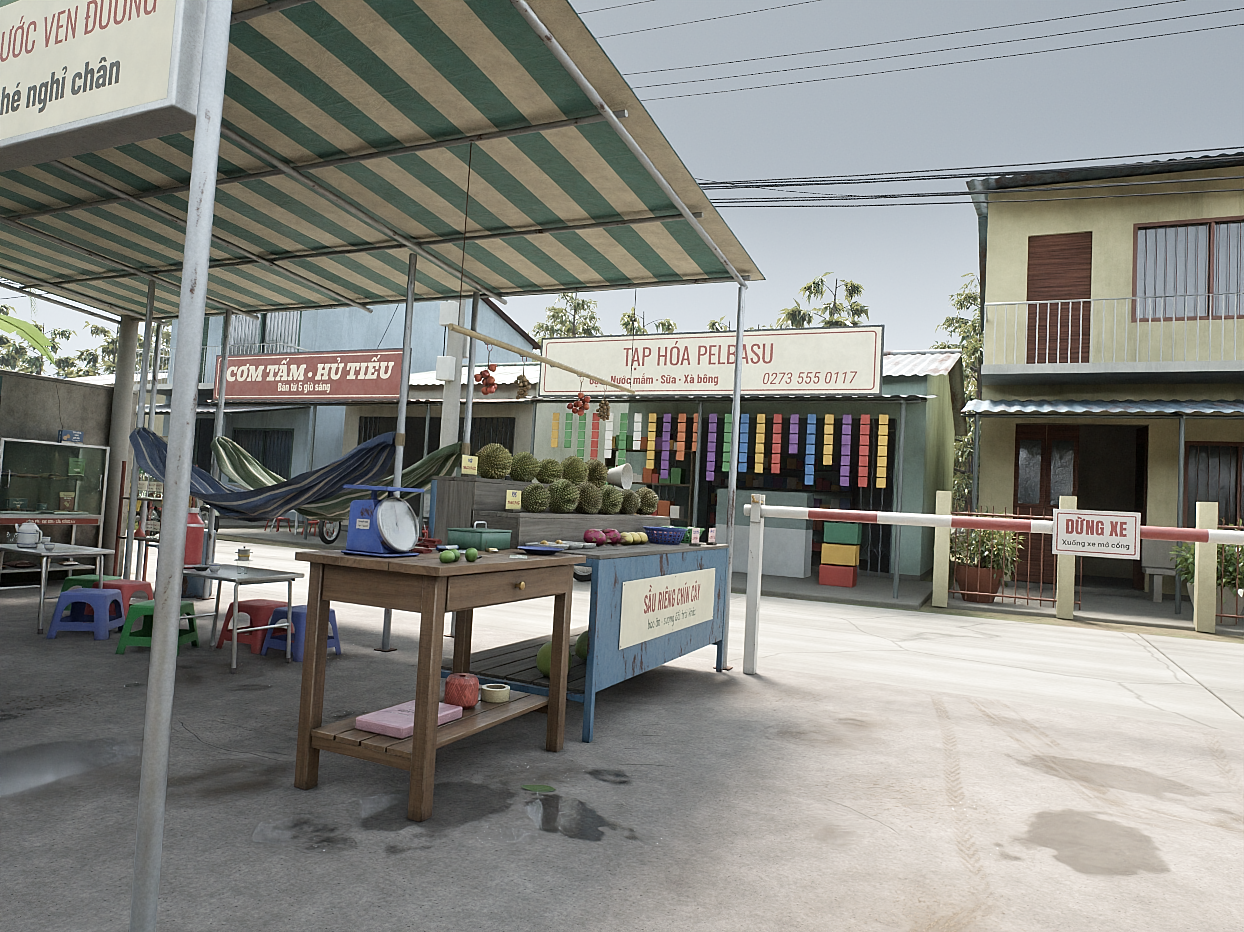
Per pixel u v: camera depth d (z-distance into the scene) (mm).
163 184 4669
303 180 4270
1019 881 2270
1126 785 3177
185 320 1664
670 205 4371
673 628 4196
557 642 3236
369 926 1850
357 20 3059
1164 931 2023
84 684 3805
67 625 4820
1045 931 1995
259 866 2107
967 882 2248
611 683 3547
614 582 3543
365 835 2336
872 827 2613
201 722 3325
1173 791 3131
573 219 4650
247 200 4790
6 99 1957
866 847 2452
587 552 3516
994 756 3482
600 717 3767
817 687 4678
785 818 2650
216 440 6752
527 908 1974
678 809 2678
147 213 5140
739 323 5174
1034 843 2549
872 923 1993
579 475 4711
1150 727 4142
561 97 3441
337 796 2619
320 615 2687
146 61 1733
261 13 2986
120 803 2454
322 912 1898
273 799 2561
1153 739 3905
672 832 2486
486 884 2084
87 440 7577
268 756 2962
